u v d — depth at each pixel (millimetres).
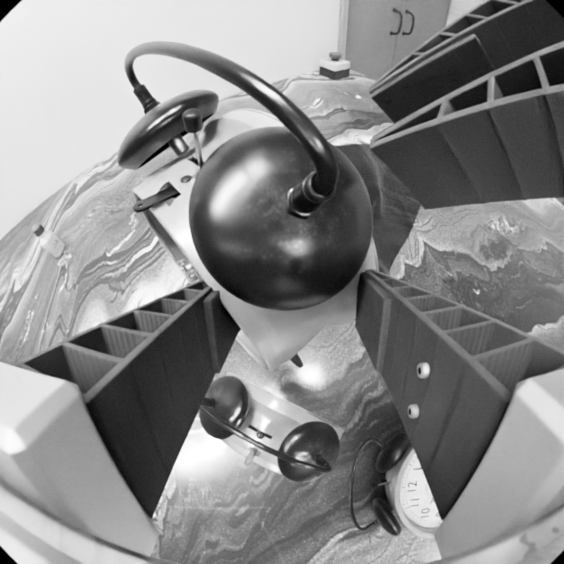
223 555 208
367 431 275
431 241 392
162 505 236
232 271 61
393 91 55
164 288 371
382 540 210
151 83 490
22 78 276
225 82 605
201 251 61
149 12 349
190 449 271
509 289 347
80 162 513
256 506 239
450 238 394
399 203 429
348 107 594
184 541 215
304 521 229
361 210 67
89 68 368
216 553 209
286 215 59
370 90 58
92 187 499
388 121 562
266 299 64
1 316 357
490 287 350
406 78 50
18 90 287
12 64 237
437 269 368
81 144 484
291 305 66
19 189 432
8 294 380
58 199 496
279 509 237
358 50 781
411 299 60
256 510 237
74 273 392
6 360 316
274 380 308
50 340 335
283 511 236
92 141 499
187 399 55
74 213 465
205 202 59
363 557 201
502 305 335
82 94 401
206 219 59
